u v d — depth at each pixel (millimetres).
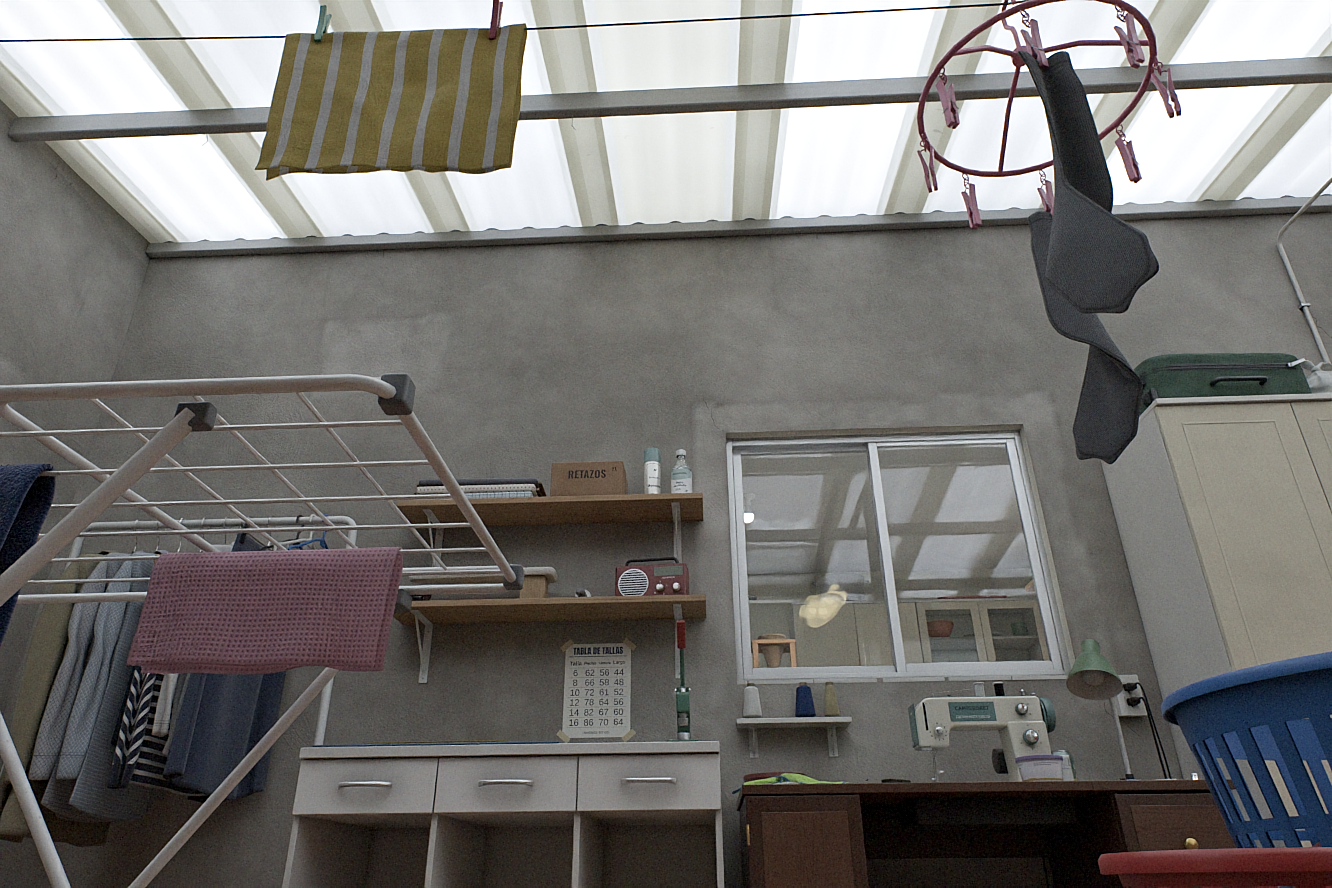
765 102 2795
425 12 2560
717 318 3353
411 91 1233
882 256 3446
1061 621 2806
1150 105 2994
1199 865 546
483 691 2762
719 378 3233
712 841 2525
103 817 2348
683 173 3271
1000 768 2352
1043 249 1208
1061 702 2659
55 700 2294
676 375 3249
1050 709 2317
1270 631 2317
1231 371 2703
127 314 3475
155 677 2413
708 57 2769
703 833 2536
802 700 2629
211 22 2625
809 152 3166
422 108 1209
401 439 3187
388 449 3171
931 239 3471
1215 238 3403
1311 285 3283
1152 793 2108
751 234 3518
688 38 2656
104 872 2582
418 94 1227
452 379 3290
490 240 3540
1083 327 1119
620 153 3175
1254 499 2483
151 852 2600
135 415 3289
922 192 3381
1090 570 2837
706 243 3520
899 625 2837
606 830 2553
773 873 1994
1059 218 901
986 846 2436
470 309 3432
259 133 3033
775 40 2692
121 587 2446
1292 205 3403
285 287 3527
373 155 1170
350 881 2413
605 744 2137
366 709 2755
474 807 2099
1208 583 2388
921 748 2302
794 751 2634
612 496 2820
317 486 3117
